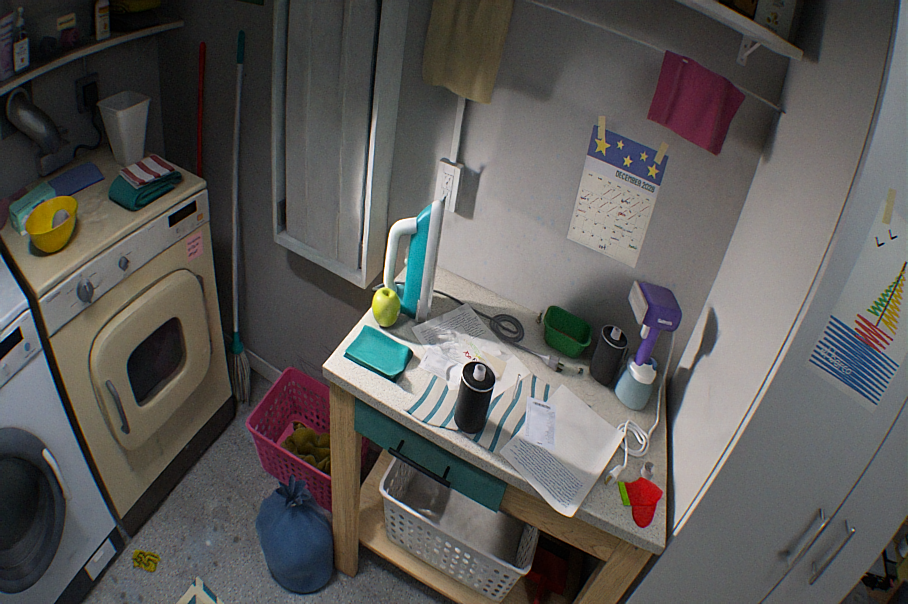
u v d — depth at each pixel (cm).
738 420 75.7
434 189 137.7
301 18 120.2
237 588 140.3
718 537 83.9
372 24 113.0
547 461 98.3
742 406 75.7
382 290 118.8
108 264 107.5
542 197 124.9
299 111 133.2
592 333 126.3
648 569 96.8
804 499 71.6
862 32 48.9
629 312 127.0
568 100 111.6
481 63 108.3
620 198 115.7
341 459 124.1
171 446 152.6
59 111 124.8
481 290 142.0
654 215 113.5
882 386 56.5
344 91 123.4
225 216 183.1
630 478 98.5
